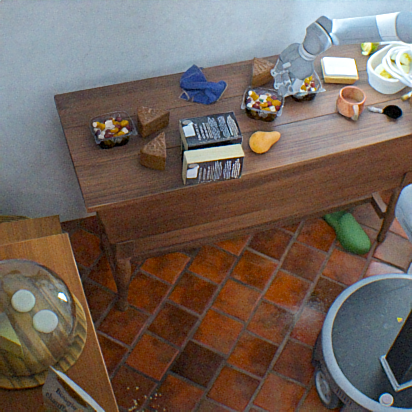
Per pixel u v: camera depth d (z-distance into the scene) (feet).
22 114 9.060
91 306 9.471
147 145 7.770
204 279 9.824
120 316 9.366
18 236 7.853
